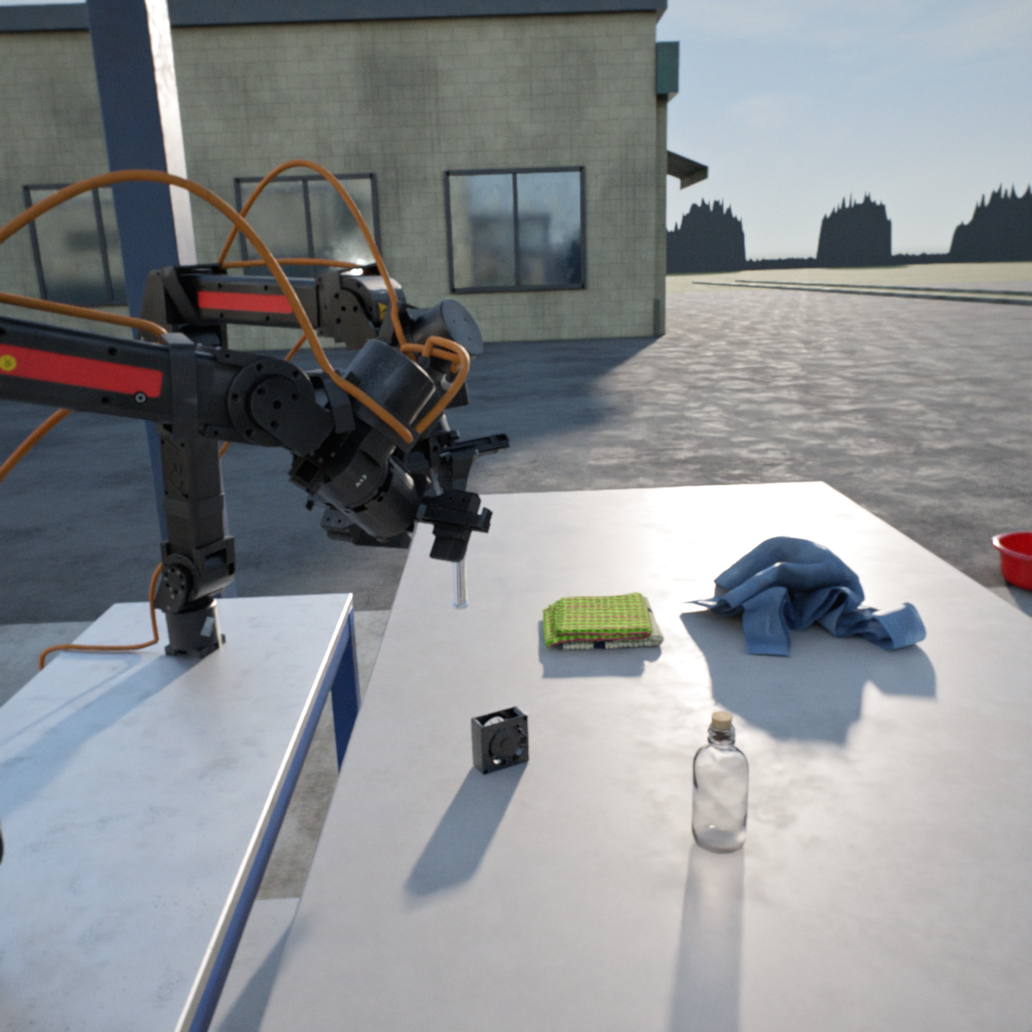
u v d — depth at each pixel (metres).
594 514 1.562
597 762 0.779
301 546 4.092
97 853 0.730
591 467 5.500
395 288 0.910
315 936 0.585
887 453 5.601
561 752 0.797
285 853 1.912
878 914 0.587
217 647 1.132
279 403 0.613
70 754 0.886
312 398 0.623
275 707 0.968
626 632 1.004
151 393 0.571
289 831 1.988
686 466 5.437
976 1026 0.500
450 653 1.013
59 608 3.413
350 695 1.310
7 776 0.850
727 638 1.027
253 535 4.295
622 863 0.646
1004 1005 0.513
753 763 0.769
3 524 4.655
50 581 3.729
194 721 0.944
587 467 5.504
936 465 5.235
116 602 3.456
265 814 0.780
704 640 1.024
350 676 1.303
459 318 0.869
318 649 1.115
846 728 0.821
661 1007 0.520
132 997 0.582
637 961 0.555
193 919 0.651
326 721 2.474
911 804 0.704
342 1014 0.523
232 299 0.944
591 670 0.958
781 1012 0.513
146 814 0.781
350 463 0.642
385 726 0.854
